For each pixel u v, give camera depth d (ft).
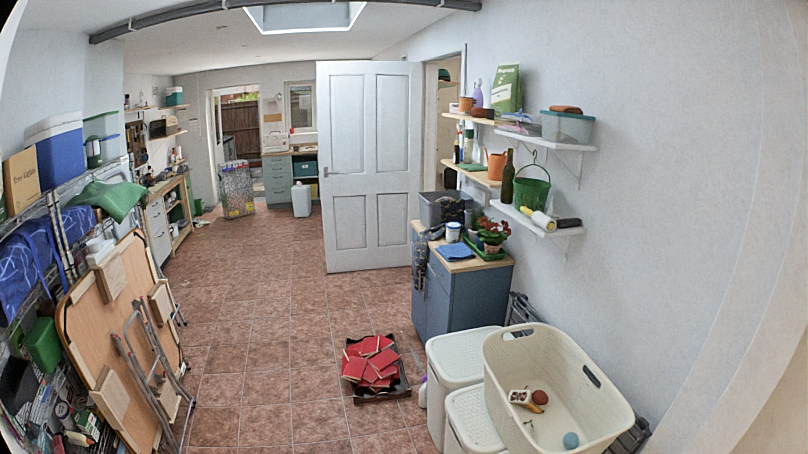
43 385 1.917
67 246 2.942
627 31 3.050
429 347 5.288
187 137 16.601
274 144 18.294
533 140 4.121
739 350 1.844
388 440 5.692
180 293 9.815
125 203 4.707
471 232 6.670
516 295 5.840
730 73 1.948
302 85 18.008
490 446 3.547
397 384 7.011
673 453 2.344
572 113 3.744
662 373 3.058
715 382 2.046
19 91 2.015
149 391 4.173
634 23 2.913
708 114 2.333
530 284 5.741
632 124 3.331
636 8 2.807
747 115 1.890
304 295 10.258
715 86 2.167
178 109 15.869
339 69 9.347
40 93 2.724
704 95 2.324
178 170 13.164
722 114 2.172
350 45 12.725
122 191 4.682
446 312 6.293
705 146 2.445
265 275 11.282
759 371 1.447
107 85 5.183
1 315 1.440
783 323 1.293
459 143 6.881
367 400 6.523
